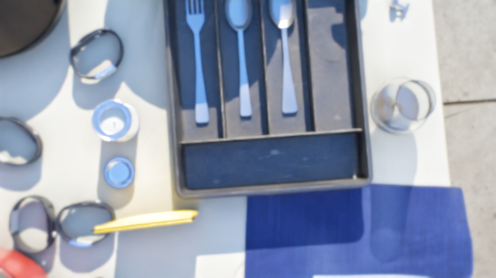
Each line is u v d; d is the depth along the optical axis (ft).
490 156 5.006
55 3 2.611
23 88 2.611
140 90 2.609
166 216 2.321
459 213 2.600
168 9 2.495
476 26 5.065
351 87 2.596
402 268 2.561
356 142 2.582
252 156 2.583
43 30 2.462
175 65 2.550
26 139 2.599
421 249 2.562
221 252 2.571
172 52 2.509
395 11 2.627
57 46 2.621
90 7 2.630
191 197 2.437
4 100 2.608
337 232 2.570
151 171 2.590
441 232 2.565
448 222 2.572
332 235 2.569
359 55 2.468
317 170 2.579
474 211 4.981
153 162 2.592
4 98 2.609
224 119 2.470
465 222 2.606
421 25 2.623
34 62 2.617
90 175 2.590
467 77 5.042
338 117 2.592
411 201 2.577
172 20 2.560
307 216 2.573
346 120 2.591
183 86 2.600
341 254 2.564
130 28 2.624
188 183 2.577
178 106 2.548
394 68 2.613
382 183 2.586
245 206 2.581
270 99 2.596
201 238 2.574
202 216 2.579
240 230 2.576
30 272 2.414
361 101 2.478
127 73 2.614
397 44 2.619
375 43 2.619
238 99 2.597
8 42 2.602
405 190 2.579
